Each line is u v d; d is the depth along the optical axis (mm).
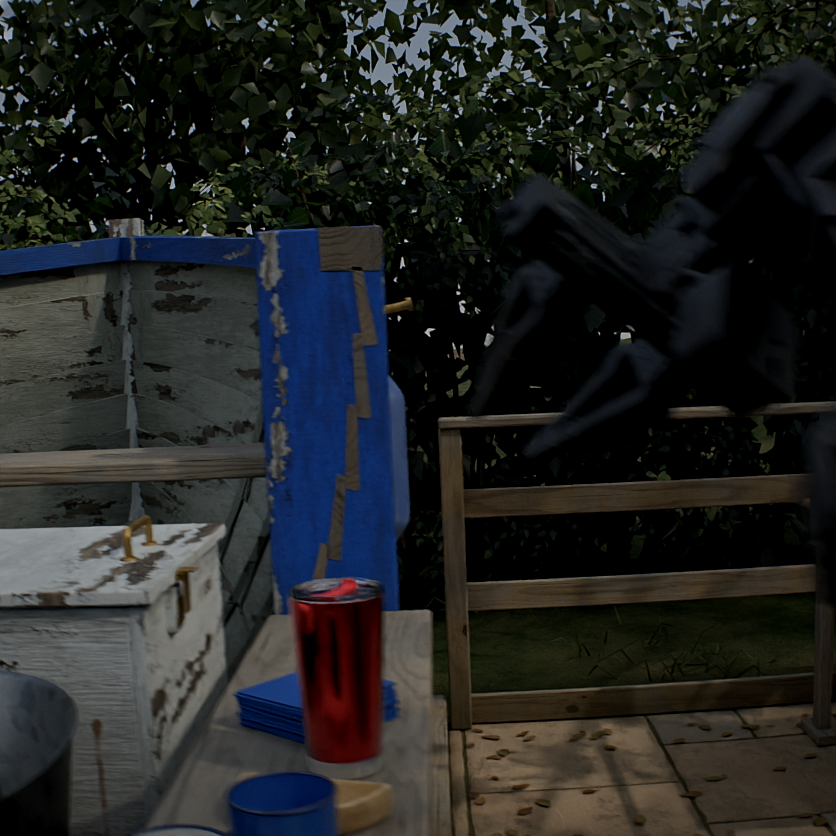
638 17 15624
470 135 5482
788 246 487
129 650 1249
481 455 5760
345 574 1717
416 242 5908
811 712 3593
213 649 1616
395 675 1375
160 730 1283
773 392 433
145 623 1249
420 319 5404
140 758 1259
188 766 1086
